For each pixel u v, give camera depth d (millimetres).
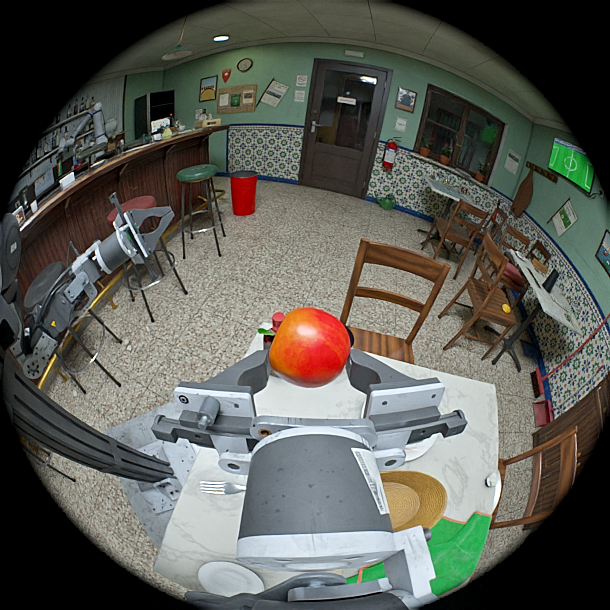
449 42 661
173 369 1211
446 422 105
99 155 1670
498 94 1224
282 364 155
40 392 129
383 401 110
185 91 2317
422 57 1336
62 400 821
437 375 538
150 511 379
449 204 2232
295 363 151
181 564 171
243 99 2446
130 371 1134
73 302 236
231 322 1499
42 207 495
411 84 1774
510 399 1252
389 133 2440
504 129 1669
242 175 2365
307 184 3345
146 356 1227
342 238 2363
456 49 737
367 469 70
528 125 1302
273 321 381
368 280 1948
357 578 192
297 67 1956
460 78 1372
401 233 2667
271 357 160
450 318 1767
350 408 467
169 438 100
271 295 1702
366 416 117
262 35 1380
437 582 144
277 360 156
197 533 240
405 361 906
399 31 847
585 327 884
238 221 2400
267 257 2001
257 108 2556
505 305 1225
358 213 2873
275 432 92
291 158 3092
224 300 1619
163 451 524
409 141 2428
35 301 468
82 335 1197
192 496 295
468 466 365
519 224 2156
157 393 1090
